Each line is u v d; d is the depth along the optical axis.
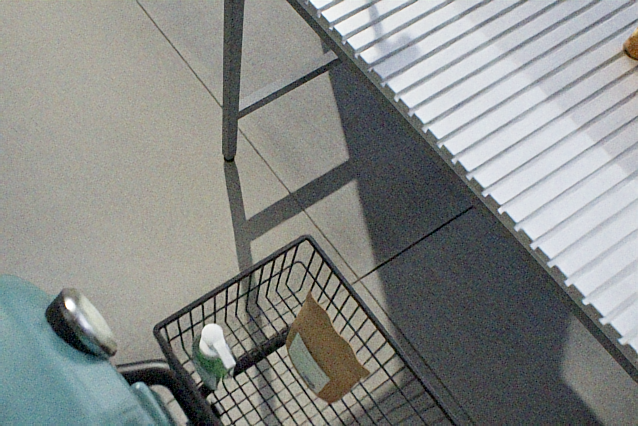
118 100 1.777
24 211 1.641
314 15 0.935
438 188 1.689
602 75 0.884
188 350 1.508
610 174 0.823
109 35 1.865
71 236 1.616
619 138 0.845
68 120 1.749
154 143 1.726
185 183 1.680
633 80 0.882
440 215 1.659
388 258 1.609
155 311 1.544
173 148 1.721
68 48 1.843
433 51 0.901
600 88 0.876
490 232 1.643
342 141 1.740
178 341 1.517
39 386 0.748
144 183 1.678
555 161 0.829
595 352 1.525
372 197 1.675
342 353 0.713
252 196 1.670
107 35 1.864
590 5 0.945
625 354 0.751
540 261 0.793
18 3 1.904
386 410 1.463
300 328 0.764
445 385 1.489
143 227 1.630
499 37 0.922
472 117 0.853
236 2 1.170
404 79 0.875
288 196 1.672
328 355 0.727
